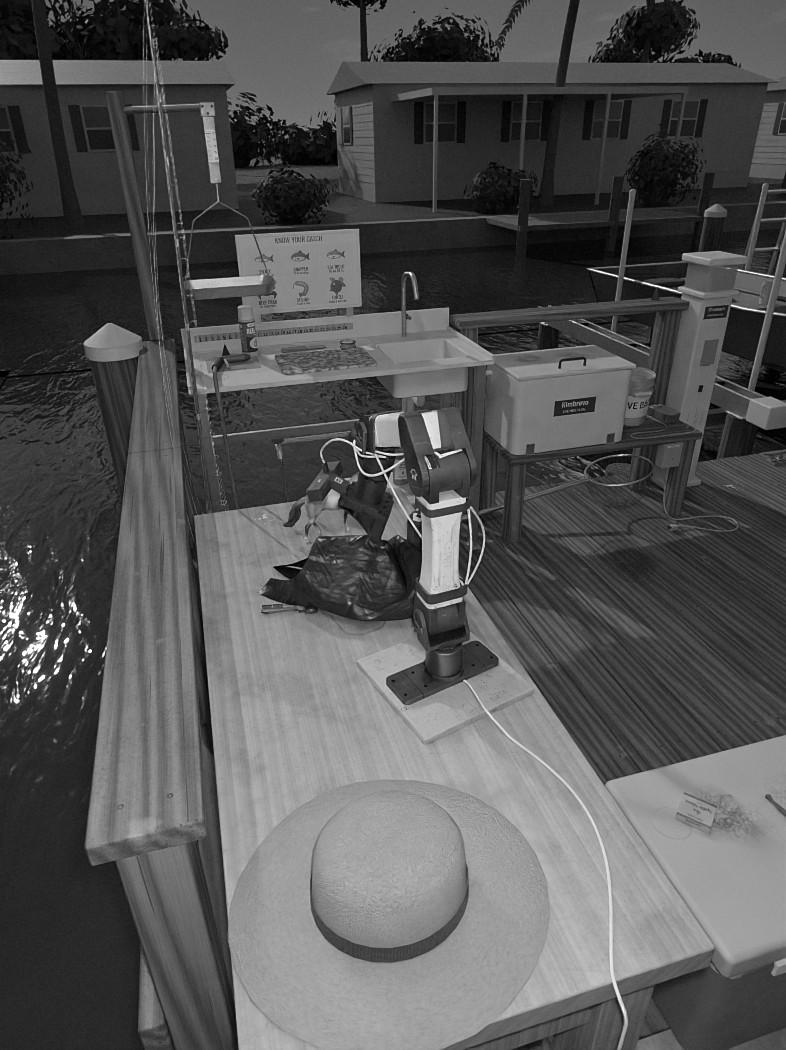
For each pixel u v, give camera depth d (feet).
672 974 2.696
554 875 2.967
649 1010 5.078
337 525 5.682
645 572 10.123
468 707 3.784
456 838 2.743
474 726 3.723
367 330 10.465
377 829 2.754
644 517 11.563
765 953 4.171
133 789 2.964
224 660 4.233
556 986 2.581
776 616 9.150
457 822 3.170
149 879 2.920
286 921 2.775
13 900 7.858
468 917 2.776
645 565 10.277
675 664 8.362
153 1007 3.454
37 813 8.873
